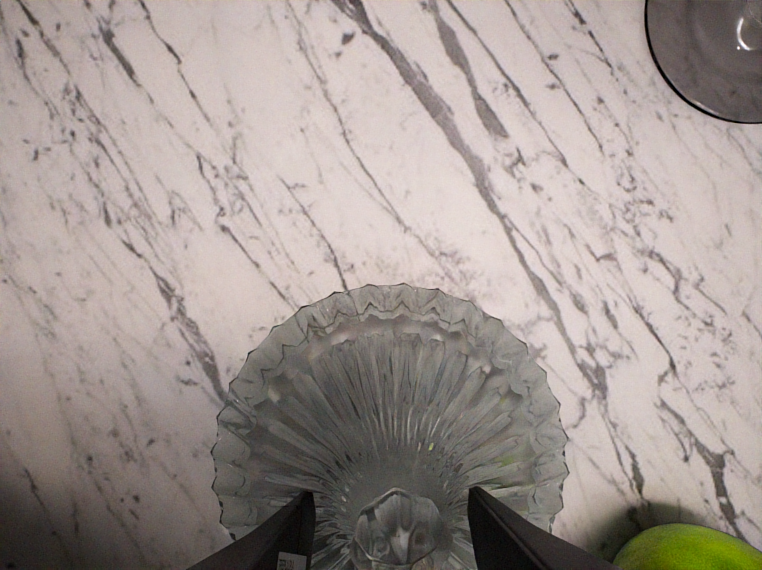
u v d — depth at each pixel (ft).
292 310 0.554
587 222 0.562
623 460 0.567
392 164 0.555
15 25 0.542
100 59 0.545
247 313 0.553
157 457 0.553
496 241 0.559
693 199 0.565
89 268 0.548
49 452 0.549
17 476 0.549
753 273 0.568
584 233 0.562
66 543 0.551
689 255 0.566
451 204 0.557
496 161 0.558
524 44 0.557
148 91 0.546
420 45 0.554
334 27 0.551
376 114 0.554
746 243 0.567
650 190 0.563
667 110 0.563
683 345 0.567
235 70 0.549
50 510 0.550
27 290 0.546
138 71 0.546
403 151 0.555
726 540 0.473
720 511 0.571
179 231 0.550
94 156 0.546
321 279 0.555
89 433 0.550
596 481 0.567
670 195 0.564
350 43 0.552
